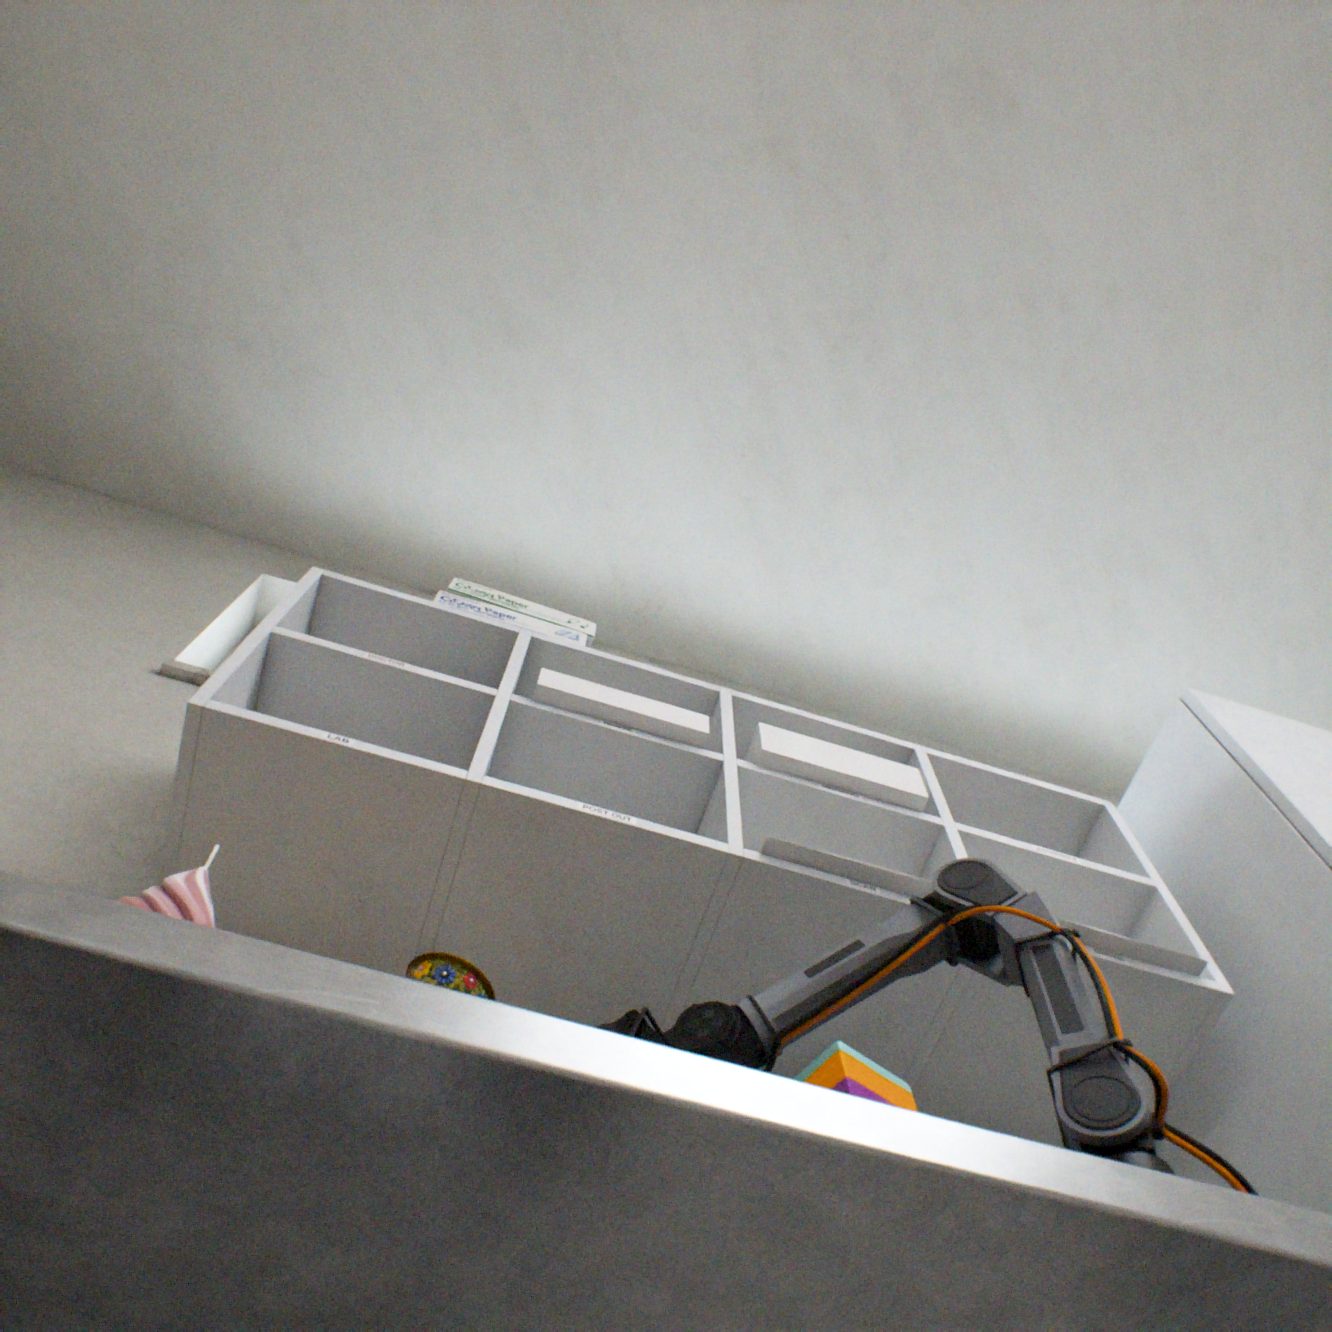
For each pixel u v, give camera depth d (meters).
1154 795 1.620
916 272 2.026
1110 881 1.396
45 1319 0.668
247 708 1.290
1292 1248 0.630
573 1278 0.644
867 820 1.370
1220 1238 0.623
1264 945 1.305
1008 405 2.114
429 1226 0.630
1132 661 2.309
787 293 2.044
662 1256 0.635
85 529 2.061
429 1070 0.586
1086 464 2.154
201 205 2.006
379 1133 0.604
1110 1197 0.623
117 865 1.321
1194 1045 1.251
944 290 2.037
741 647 2.315
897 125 1.934
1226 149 1.936
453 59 1.908
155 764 1.512
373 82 1.924
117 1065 0.590
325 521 2.228
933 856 1.375
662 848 1.166
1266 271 2.012
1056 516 2.195
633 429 2.145
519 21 1.884
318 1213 0.628
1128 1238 0.624
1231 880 1.398
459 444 2.163
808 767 1.362
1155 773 1.634
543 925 1.206
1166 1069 1.265
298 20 1.888
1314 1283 0.634
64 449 2.182
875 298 2.045
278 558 2.203
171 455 2.183
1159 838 1.577
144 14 1.888
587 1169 0.610
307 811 1.157
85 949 0.561
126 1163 0.617
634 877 1.180
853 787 1.371
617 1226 0.627
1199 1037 1.247
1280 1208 0.657
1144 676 2.322
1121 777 2.413
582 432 2.149
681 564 2.247
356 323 2.080
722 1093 0.606
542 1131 0.600
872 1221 0.621
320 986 0.586
